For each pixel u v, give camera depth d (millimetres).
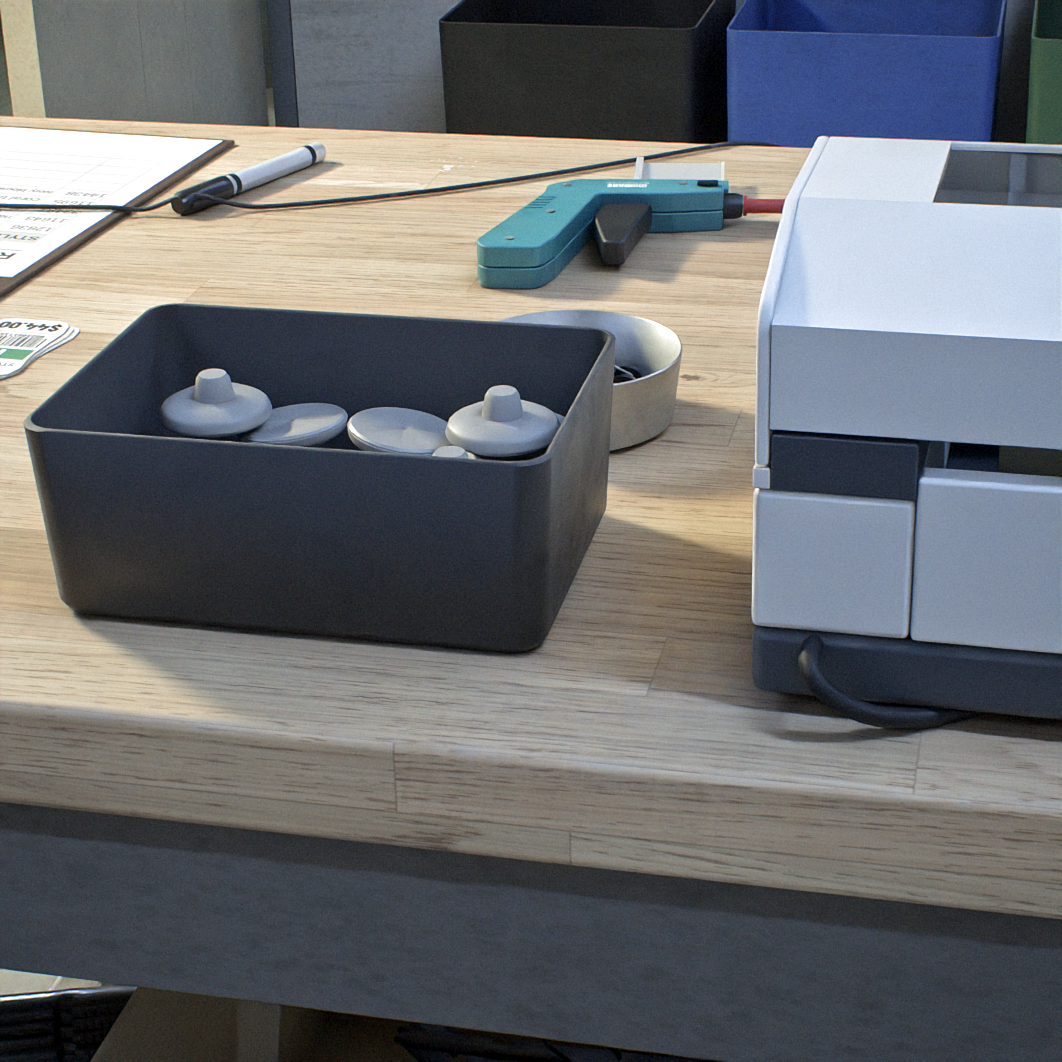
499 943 849
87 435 800
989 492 711
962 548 721
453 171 1375
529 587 790
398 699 780
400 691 785
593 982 847
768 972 827
